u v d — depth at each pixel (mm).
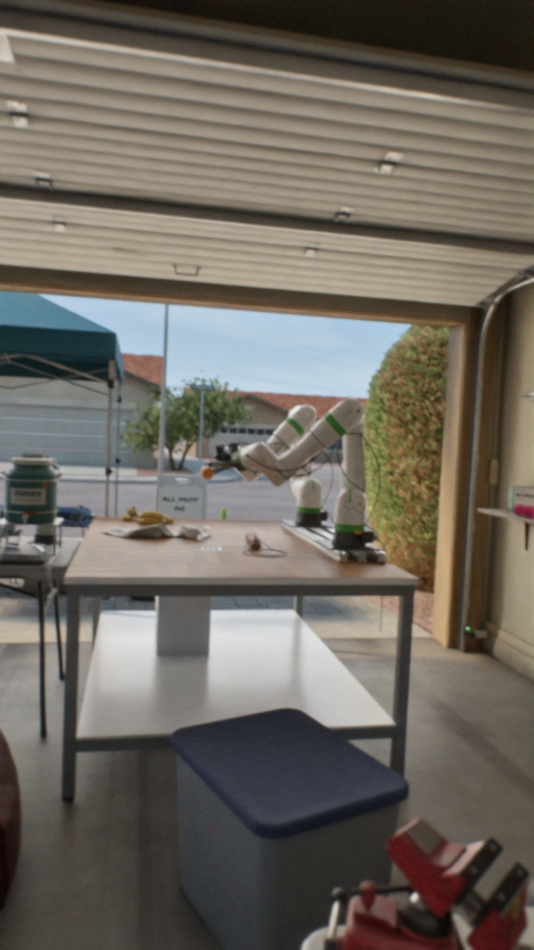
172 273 3707
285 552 3007
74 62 1834
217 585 2429
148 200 2823
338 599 5658
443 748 2933
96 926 1782
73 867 2019
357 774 1743
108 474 5260
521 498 3813
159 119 2116
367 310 4161
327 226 2990
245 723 2025
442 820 2364
